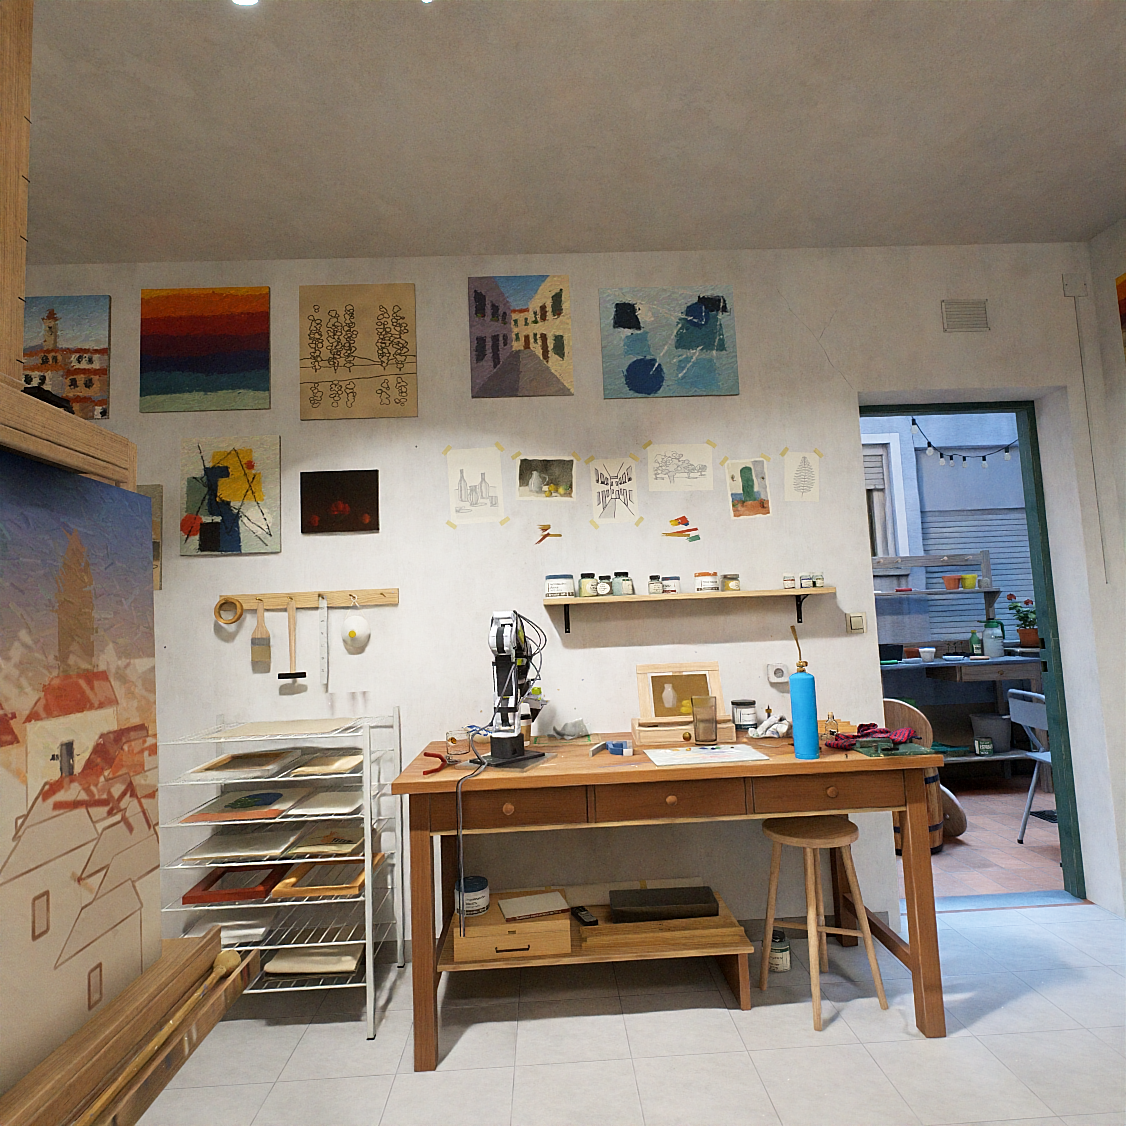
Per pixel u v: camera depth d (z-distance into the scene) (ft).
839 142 7.458
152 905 2.975
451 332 9.317
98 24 5.653
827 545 9.223
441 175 7.728
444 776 6.708
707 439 9.301
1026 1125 5.462
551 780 6.581
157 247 8.916
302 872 7.793
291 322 9.254
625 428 9.276
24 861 2.284
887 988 7.509
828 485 9.299
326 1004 7.662
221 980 3.058
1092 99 6.975
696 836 8.815
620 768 6.735
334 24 5.745
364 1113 5.911
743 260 9.553
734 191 8.246
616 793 6.733
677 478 9.233
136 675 2.981
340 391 9.130
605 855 8.755
